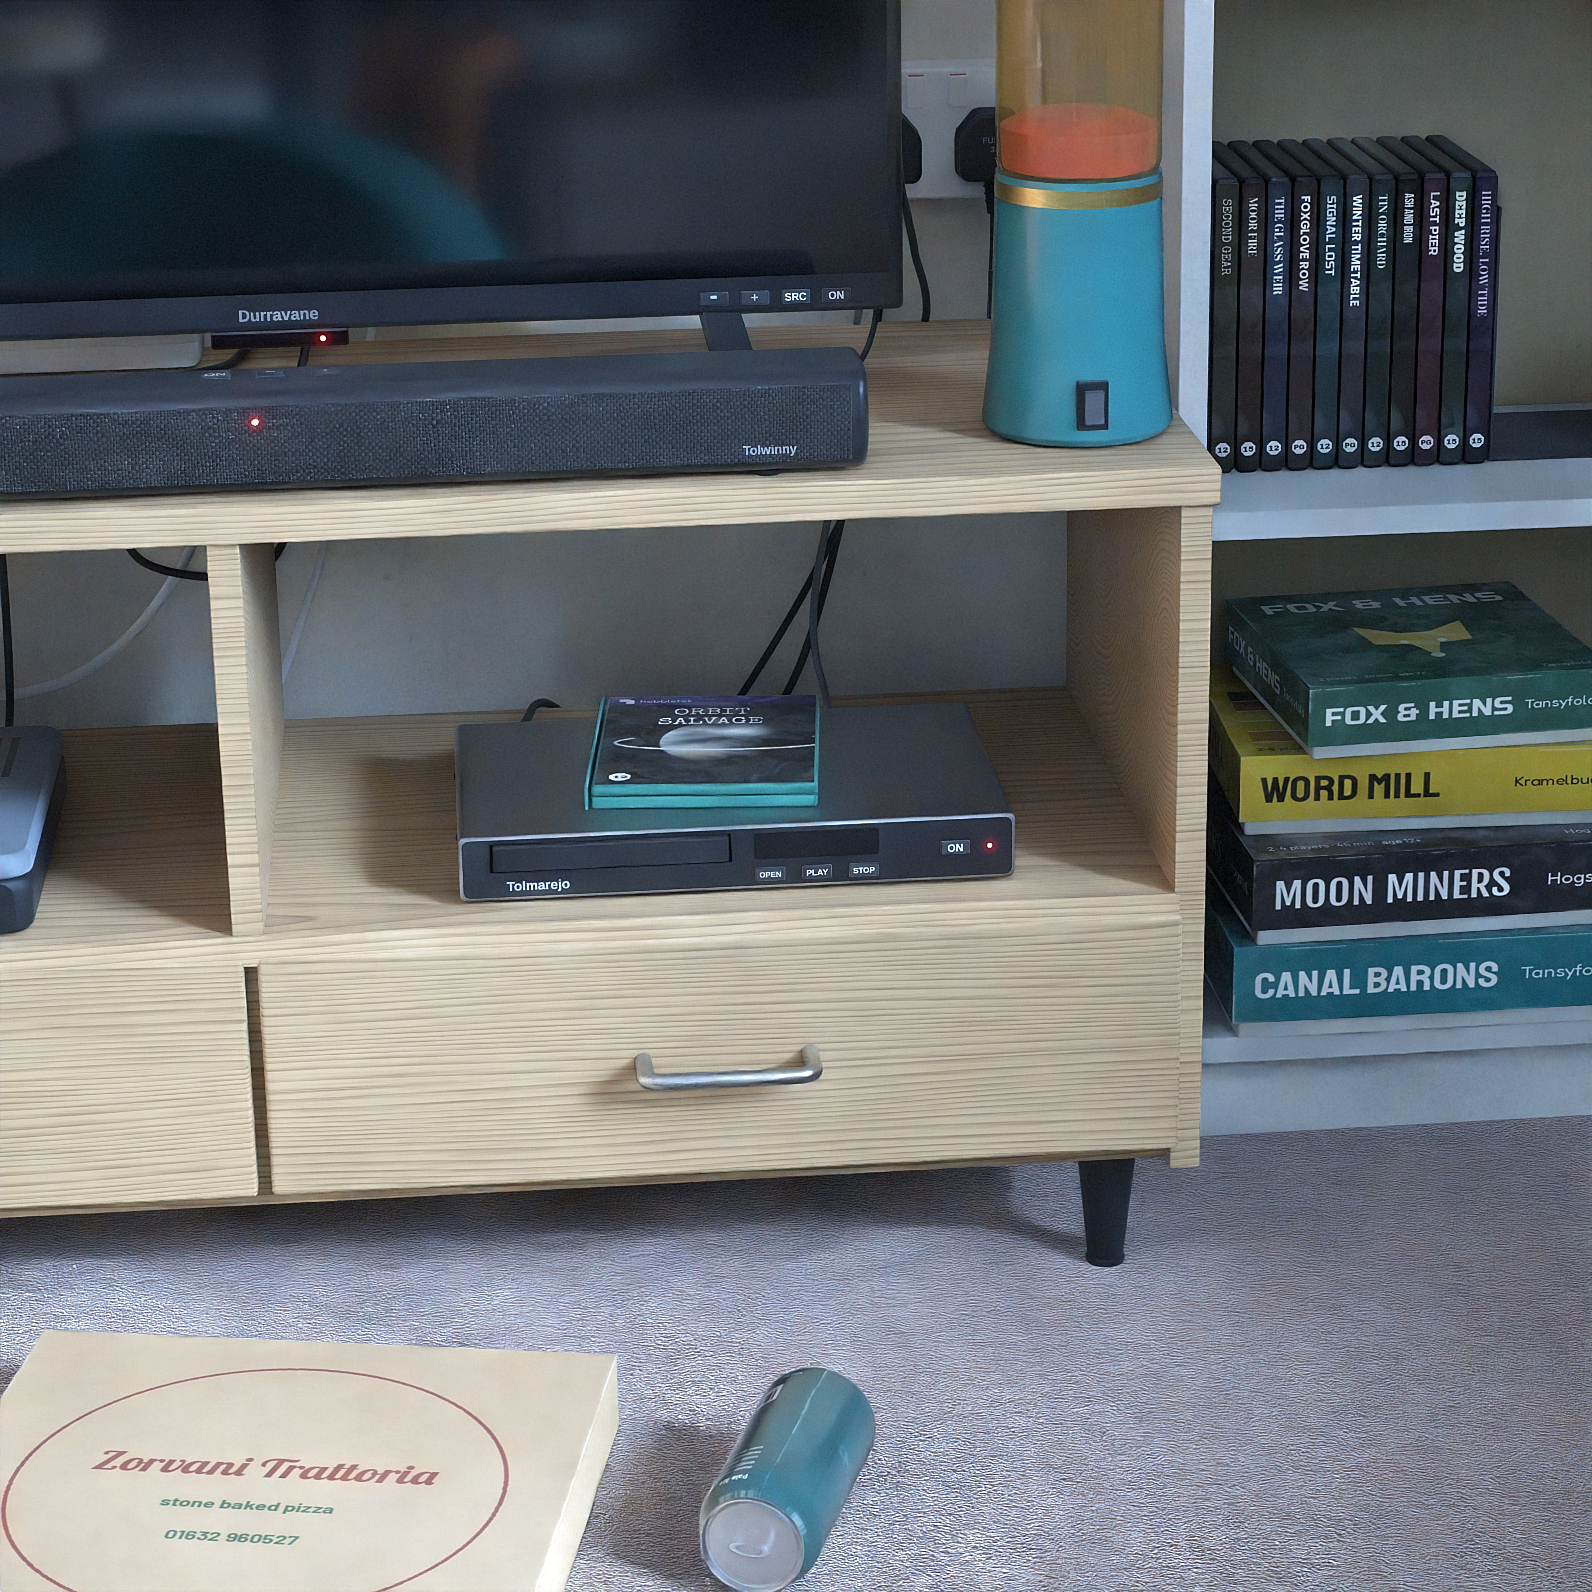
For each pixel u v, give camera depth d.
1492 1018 2.513
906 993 2.248
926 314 2.513
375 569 2.649
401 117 2.234
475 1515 2.011
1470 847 2.471
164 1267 2.388
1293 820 2.497
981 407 2.299
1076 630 2.561
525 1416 2.111
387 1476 2.050
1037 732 2.524
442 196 2.251
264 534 2.122
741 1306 2.327
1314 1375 2.232
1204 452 2.191
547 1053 2.239
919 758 2.345
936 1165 2.305
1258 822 2.496
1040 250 2.173
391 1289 2.355
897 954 2.239
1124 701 2.386
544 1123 2.253
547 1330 2.301
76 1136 2.229
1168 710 2.238
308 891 2.270
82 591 2.635
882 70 2.250
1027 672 2.716
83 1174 2.237
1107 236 2.166
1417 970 2.492
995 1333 2.289
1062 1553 2.051
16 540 2.110
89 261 2.244
